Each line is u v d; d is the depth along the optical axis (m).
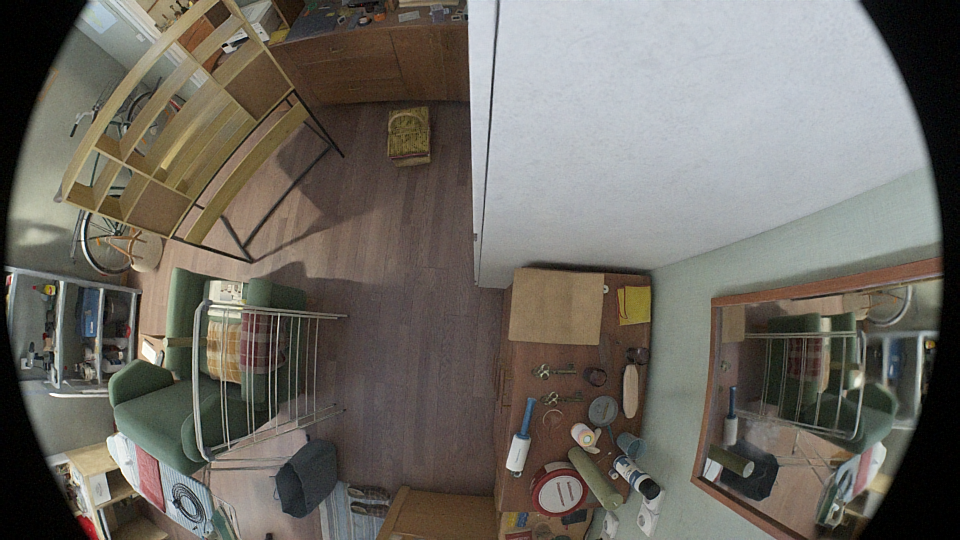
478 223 0.619
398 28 1.259
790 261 0.371
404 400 1.649
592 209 0.481
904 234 0.140
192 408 0.924
